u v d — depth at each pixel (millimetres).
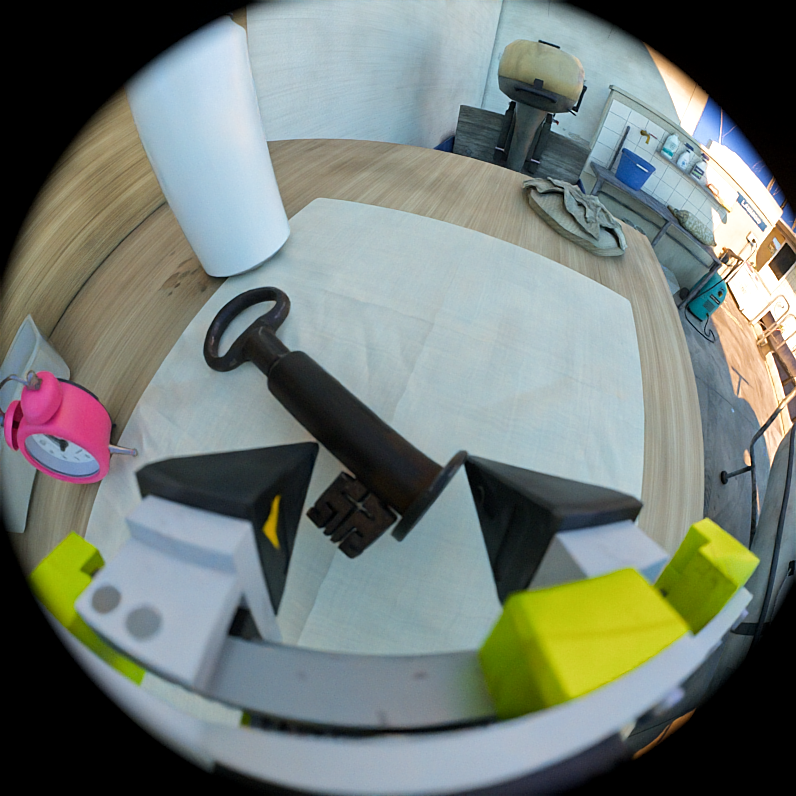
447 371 134
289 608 86
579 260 189
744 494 997
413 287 155
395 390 127
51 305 117
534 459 119
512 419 126
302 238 171
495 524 70
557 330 152
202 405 117
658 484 117
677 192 1148
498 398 130
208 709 52
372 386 128
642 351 155
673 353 160
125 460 99
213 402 118
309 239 170
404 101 623
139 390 117
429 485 75
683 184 1056
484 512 78
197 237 113
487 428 123
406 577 96
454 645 84
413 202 200
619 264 199
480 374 134
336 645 81
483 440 121
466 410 126
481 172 247
